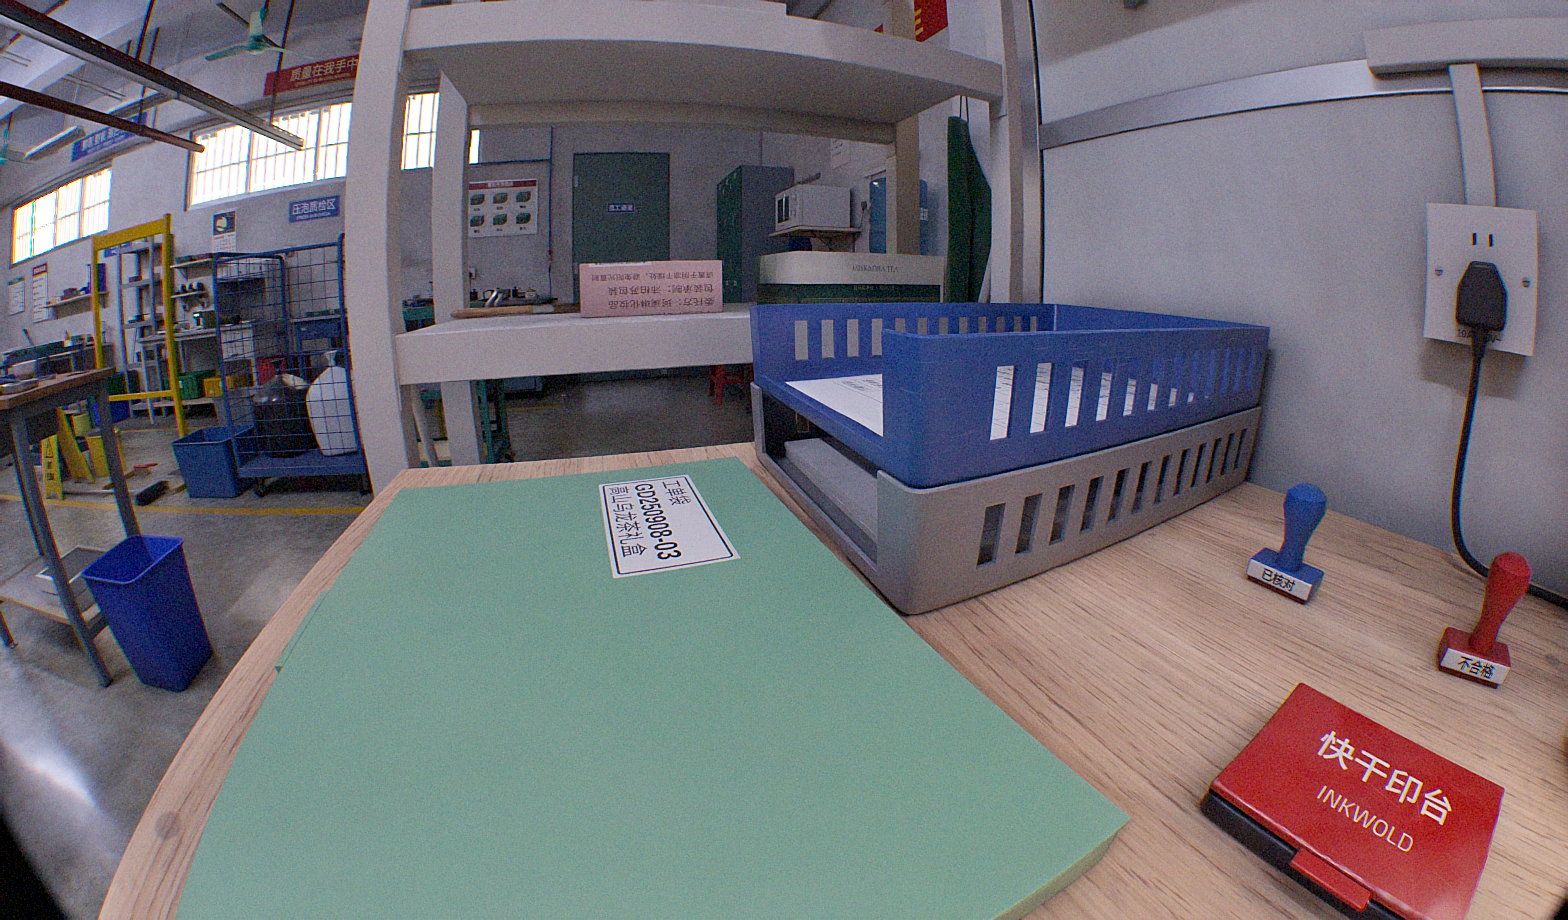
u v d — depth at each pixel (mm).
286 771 77
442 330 467
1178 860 85
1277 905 56
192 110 2573
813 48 535
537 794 103
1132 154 451
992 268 702
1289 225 309
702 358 549
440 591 190
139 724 374
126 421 2376
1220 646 172
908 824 102
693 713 143
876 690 155
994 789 110
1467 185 153
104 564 487
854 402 357
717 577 225
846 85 706
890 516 228
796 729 138
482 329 464
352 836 69
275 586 1121
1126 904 77
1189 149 389
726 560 241
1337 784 74
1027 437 230
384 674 132
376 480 434
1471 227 149
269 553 1288
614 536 258
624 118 743
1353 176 248
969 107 1703
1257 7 284
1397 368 232
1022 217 665
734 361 562
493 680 144
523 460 2569
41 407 353
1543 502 108
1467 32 114
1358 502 260
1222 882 72
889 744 131
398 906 56
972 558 230
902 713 143
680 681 157
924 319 638
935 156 2361
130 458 1691
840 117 867
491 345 469
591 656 165
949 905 77
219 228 3006
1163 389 267
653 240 4720
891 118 864
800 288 659
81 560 481
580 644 171
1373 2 185
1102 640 194
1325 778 79
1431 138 178
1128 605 217
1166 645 182
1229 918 60
